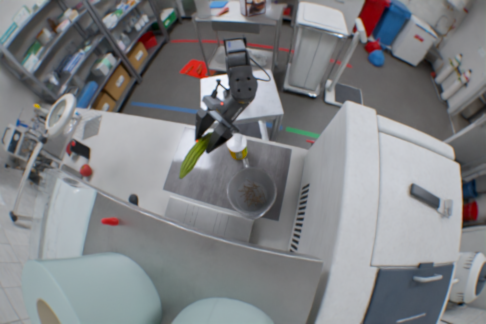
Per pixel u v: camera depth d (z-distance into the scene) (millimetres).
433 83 2002
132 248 236
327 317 233
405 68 2097
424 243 253
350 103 370
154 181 748
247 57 413
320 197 432
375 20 1810
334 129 429
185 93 2015
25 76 693
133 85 2145
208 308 177
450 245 235
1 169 508
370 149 332
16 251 190
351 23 1975
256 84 344
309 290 207
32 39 686
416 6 1373
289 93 1939
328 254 294
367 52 2192
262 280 217
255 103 980
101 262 174
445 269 211
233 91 346
